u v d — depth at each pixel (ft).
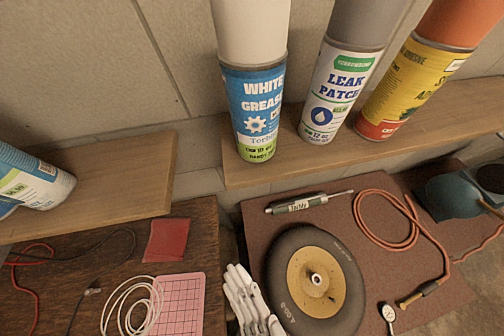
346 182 2.727
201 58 0.747
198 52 0.723
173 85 0.825
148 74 0.753
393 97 0.656
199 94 0.900
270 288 1.724
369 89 1.139
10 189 0.585
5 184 0.566
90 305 1.451
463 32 0.426
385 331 1.619
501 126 0.903
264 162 0.797
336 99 0.608
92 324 1.366
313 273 1.795
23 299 1.464
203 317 1.400
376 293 1.824
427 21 0.481
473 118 0.952
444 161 3.429
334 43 0.483
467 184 2.091
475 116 0.963
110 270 1.620
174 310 1.424
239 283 0.717
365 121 0.821
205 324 1.370
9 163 0.569
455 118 0.955
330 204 2.507
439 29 0.458
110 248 1.759
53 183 0.711
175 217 1.941
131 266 1.651
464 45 0.448
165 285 1.541
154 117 0.961
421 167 3.358
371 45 0.448
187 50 0.707
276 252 1.924
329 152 0.822
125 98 0.824
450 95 1.106
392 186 2.649
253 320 0.657
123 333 1.333
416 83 0.574
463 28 0.421
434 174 3.243
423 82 0.560
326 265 1.878
